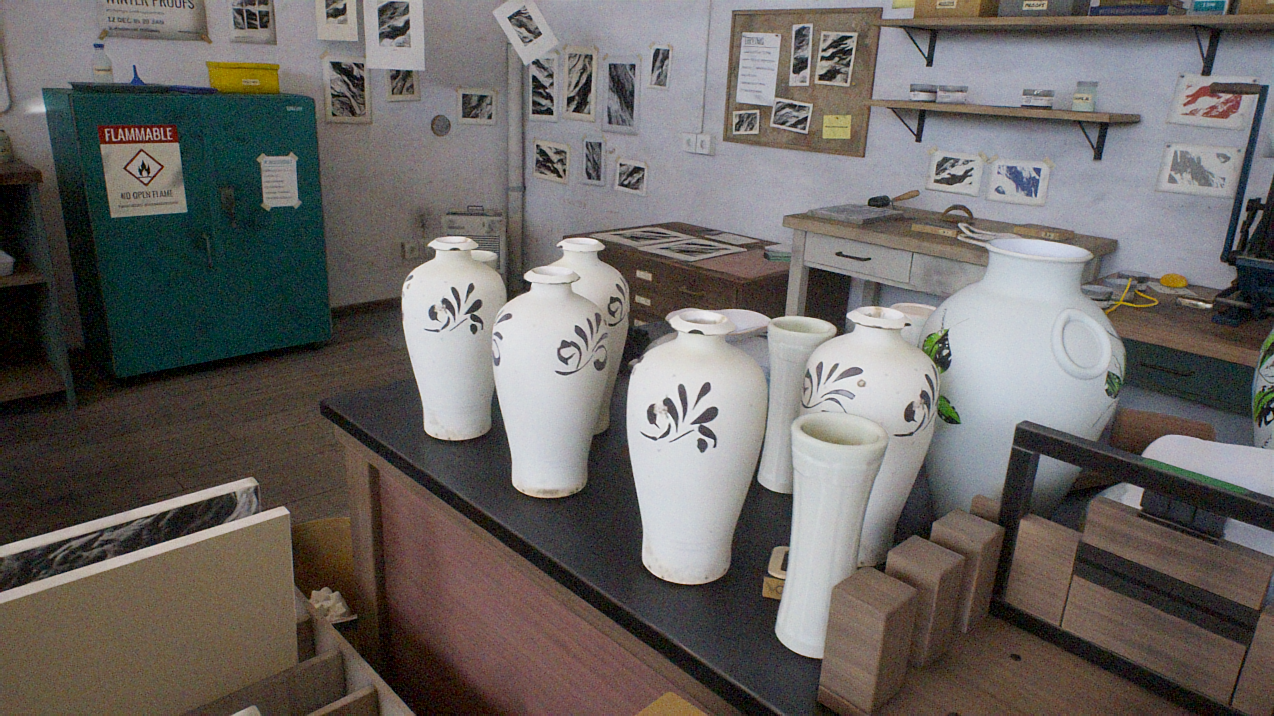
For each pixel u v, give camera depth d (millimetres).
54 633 785
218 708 919
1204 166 2574
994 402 755
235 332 3687
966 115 3074
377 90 4378
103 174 3200
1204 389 2108
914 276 2687
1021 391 742
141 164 3277
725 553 746
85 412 3238
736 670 637
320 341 4154
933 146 3186
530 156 4983
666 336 1067
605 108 4436
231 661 925
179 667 884
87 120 3122
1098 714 588
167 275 3443
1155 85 2630
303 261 3812
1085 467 615
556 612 851
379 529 1121
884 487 737
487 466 941
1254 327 2181
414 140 4590
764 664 645
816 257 2942
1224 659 573
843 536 623
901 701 593
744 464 698
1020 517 659
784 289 3221
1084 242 2691
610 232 3807
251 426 3180
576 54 4523
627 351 1325
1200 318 2245
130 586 819
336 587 1646
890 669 580
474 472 926
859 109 3364
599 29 4364
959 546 656
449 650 1046
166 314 3478
